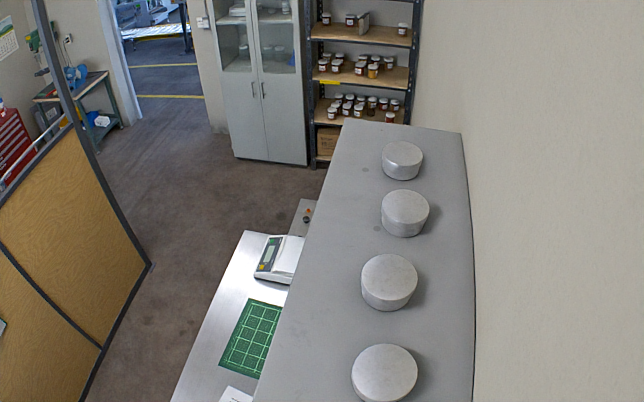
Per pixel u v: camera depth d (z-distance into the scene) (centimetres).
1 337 102.8
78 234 167.3
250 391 101.3
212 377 104.3
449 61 84.0
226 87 278.7
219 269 244.2
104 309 190.6
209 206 290.6
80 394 155.9
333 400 30.2
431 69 132.8
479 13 49.8
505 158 35.3
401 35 235.9
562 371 15.2
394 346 31.3
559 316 17.8
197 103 422.8
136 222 277.3
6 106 308.6
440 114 95.7
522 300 24.6
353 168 55.6
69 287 159.1
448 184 52.4
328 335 35.7
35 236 133.7
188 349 197.1
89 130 332.2
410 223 42.9
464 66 63.2
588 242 16.3
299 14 227.4
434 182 52.8
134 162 339.1
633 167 12.3
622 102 13.4
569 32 19.4
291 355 34.0
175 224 275.9
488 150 42.7
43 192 138.4
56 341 143.6
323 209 49.3
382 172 54.7
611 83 14.4
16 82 317.2
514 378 21.5
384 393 27.7
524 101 30.1
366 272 37.9
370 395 27.7
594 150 16.6
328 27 252.9
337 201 50.4
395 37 235.9
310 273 41.7
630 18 11.4
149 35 591.4
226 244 261.0
